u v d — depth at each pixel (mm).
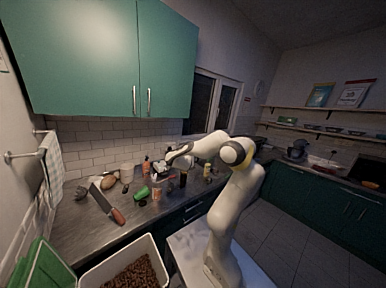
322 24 1761
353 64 1960
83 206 878
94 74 681
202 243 811
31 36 554
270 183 2312
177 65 940
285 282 1412
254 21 1722
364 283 1565
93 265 719
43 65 585
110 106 760
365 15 1643
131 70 772
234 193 539
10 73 546
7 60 550
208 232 879
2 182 393
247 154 483
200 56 1409
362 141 1951
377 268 1710
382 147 1860
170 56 890
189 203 1110
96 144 1046
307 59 2265
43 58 581
